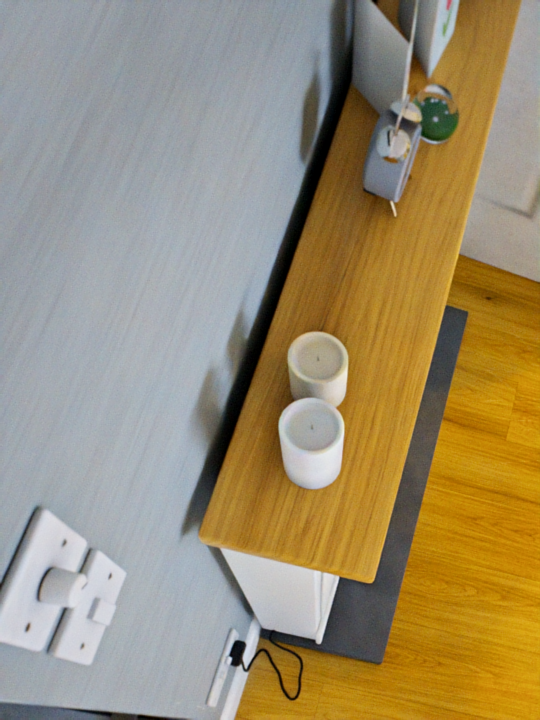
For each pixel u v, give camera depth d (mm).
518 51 1560
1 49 339
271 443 882
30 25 355
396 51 941
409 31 1080
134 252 522
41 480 474
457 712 1830
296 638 1745
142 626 793
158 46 485
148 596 784
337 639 1766
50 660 570
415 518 1893
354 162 1019
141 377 595
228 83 627
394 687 1813
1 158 355
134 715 1293
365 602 1805
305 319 937
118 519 630
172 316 630
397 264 990
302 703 1756
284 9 734
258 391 897
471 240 2126
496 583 1945
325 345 852
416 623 1869
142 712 899
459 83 1097
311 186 1065
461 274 2188
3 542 448
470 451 2035
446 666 1855
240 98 666
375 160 915
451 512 1973
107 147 450
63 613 568
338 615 1782
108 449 567
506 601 1938
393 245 996
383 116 912
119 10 429
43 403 450
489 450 2049
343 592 1800
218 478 858
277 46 739
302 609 1343
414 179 1033
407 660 1838
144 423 630
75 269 447
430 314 980
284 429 771
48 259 415
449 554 1939
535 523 2018
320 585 1244
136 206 507
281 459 879
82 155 424
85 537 569
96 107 427
